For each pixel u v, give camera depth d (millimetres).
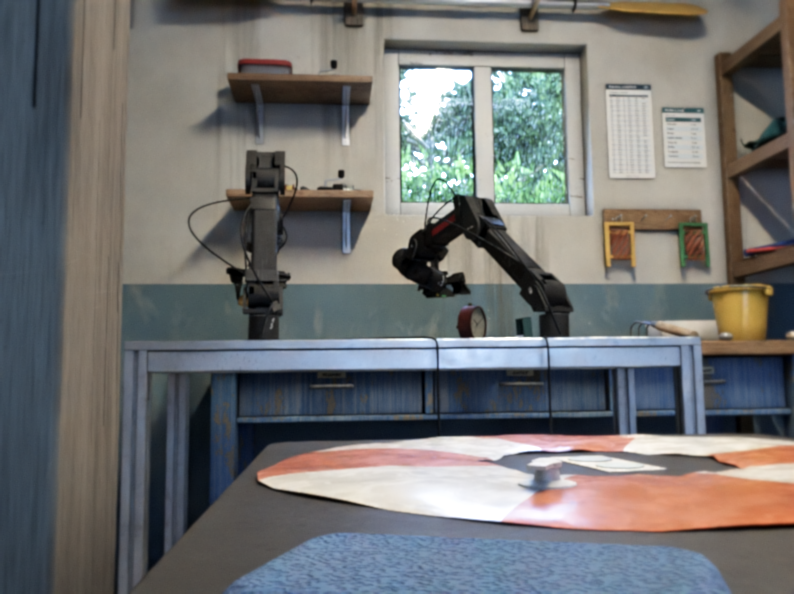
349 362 1375
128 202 2448
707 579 150
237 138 2501
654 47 2661
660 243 2586
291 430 2414
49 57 277
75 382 281
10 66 276
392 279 2494
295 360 1369
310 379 1907
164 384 2396
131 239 2436
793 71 2235
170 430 1668
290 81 2337
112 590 328
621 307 2549
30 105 275
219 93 2512
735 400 1995
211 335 2425
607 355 1407
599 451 760
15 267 268
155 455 2371
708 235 2559
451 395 1933
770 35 2339
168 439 1665
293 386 1902
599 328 2535
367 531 376
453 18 2610
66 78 278
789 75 2236
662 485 466
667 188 2609
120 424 2372
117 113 338
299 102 2515
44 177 272
